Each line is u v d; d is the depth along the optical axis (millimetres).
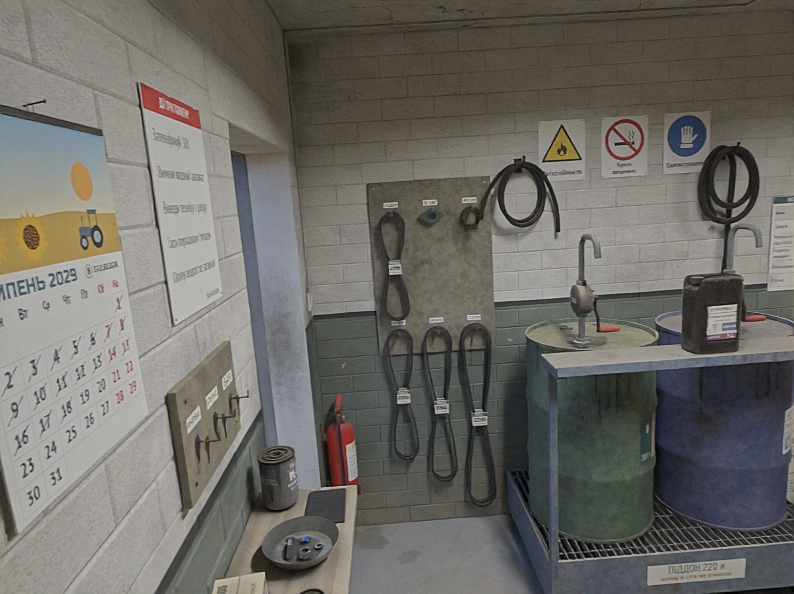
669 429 2488
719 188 2762
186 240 1048
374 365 2867
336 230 2726
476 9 2319
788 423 2315
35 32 628
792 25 2628
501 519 3015
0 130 545
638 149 2703
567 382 2261
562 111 2661
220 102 1366
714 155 2649
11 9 588
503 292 2818
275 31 2251
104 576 692
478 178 2685
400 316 2800
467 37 2581
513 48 2599
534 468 2516
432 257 2750
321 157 2656
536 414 2437
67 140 661
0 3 571
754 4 2496
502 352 2878
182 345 1009
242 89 1606
